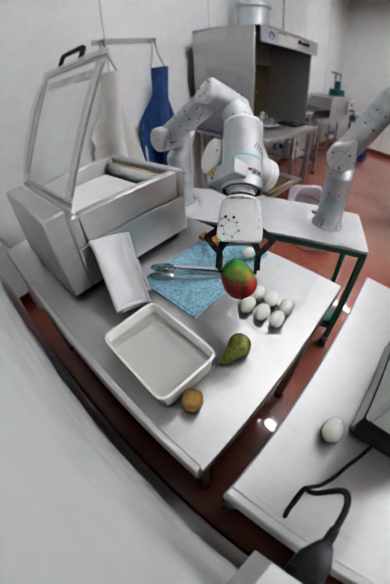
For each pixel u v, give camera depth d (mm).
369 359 532
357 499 336
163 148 1125
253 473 395
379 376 443
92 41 1291
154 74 1665
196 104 860
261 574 123
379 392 381
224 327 726
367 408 394
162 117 1902
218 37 1559
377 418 349
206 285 841
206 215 1298
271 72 2378
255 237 554
